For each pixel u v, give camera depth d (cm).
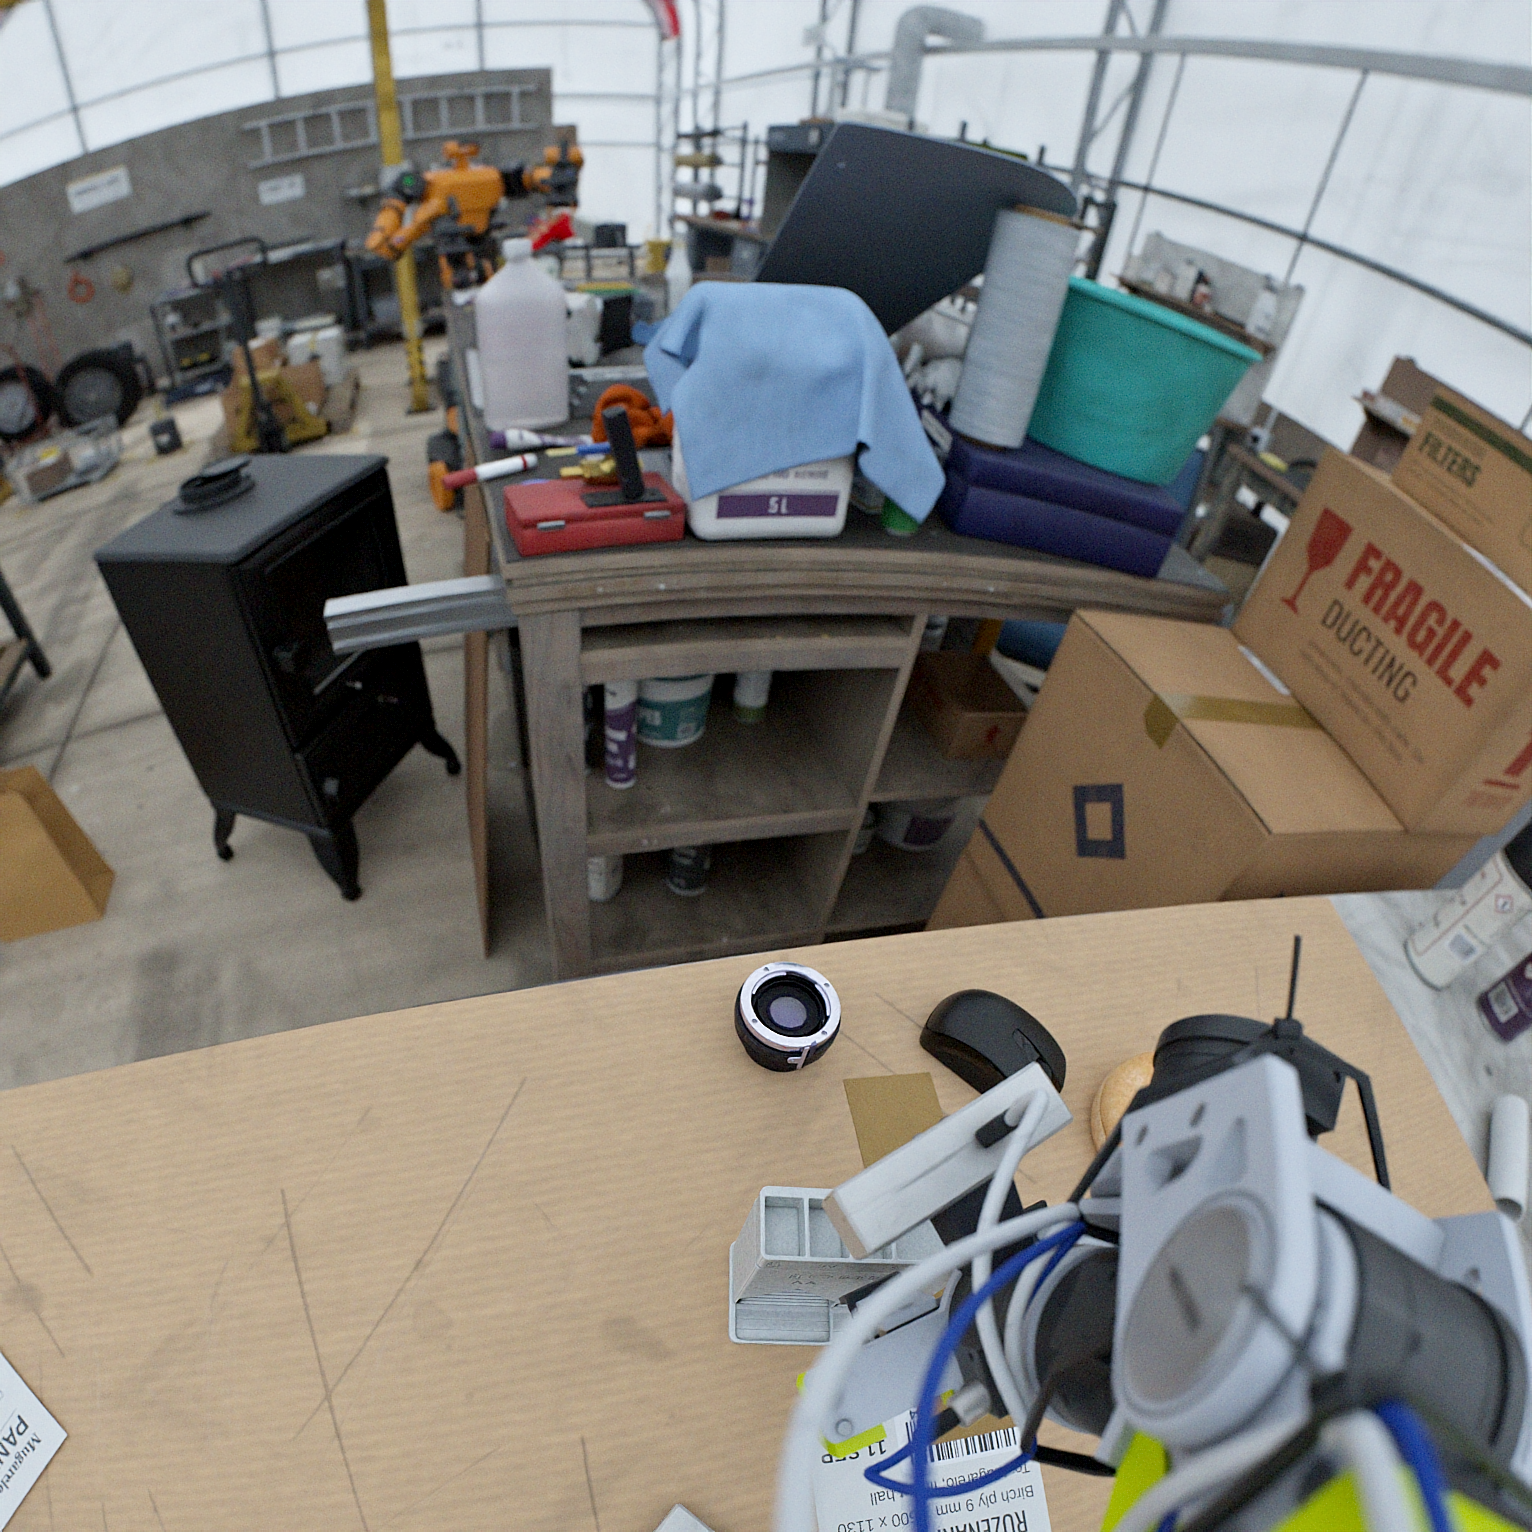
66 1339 39.0
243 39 351.8
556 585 77.2
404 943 164.3
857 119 228.0
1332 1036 50.3
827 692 122.6
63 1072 149.4
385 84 185.1
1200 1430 10.1
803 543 77.4
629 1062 47.7
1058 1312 19.6
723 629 91.8
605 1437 38.1
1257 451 191.3
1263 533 196.8
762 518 73.9
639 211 680.0
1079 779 88.2
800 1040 43.7
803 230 65.7
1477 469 41.4
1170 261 174.7
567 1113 46.1
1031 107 197.8
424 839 178.4
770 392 60.4
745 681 124.3
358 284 392.9
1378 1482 5.7
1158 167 165.5
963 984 50.8
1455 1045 53.5
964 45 179.3
